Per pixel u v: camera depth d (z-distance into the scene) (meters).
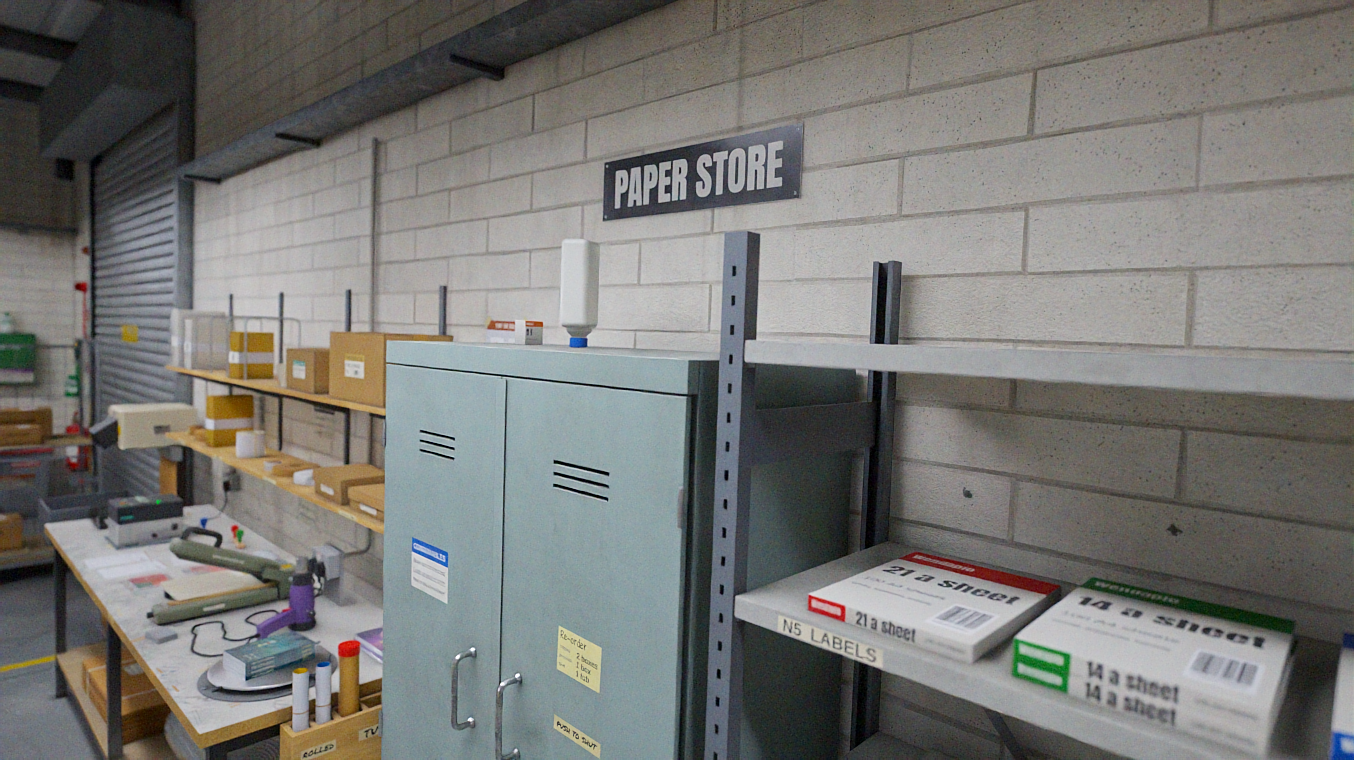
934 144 1.313
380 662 2.264
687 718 1.101
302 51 3.260
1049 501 1.192
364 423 2.884
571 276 1.561
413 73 2.251
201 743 1.839
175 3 4.538
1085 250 1.151
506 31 1.911
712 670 1.058
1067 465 1.172
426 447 1.567
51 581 5.233
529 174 2.132
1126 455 1.116
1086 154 1.148
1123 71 1.112
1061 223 1.174
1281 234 0.988
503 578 1.378
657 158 1.775
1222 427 1.036
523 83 2.145
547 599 1.287
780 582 1.094
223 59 4.010
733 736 1.051
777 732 1.273
